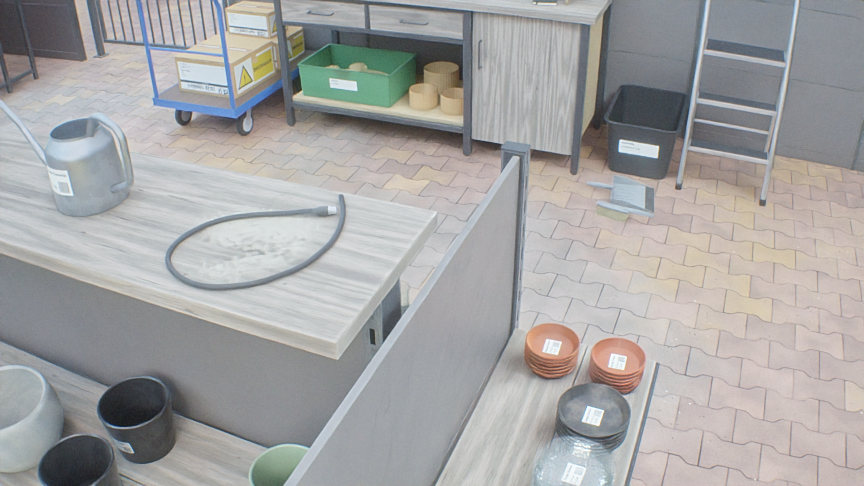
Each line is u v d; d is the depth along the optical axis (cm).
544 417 126.8
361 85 417.8
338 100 429.7
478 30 368.7
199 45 439.6
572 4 355.8
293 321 86.0
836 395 248.6
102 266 95.8
